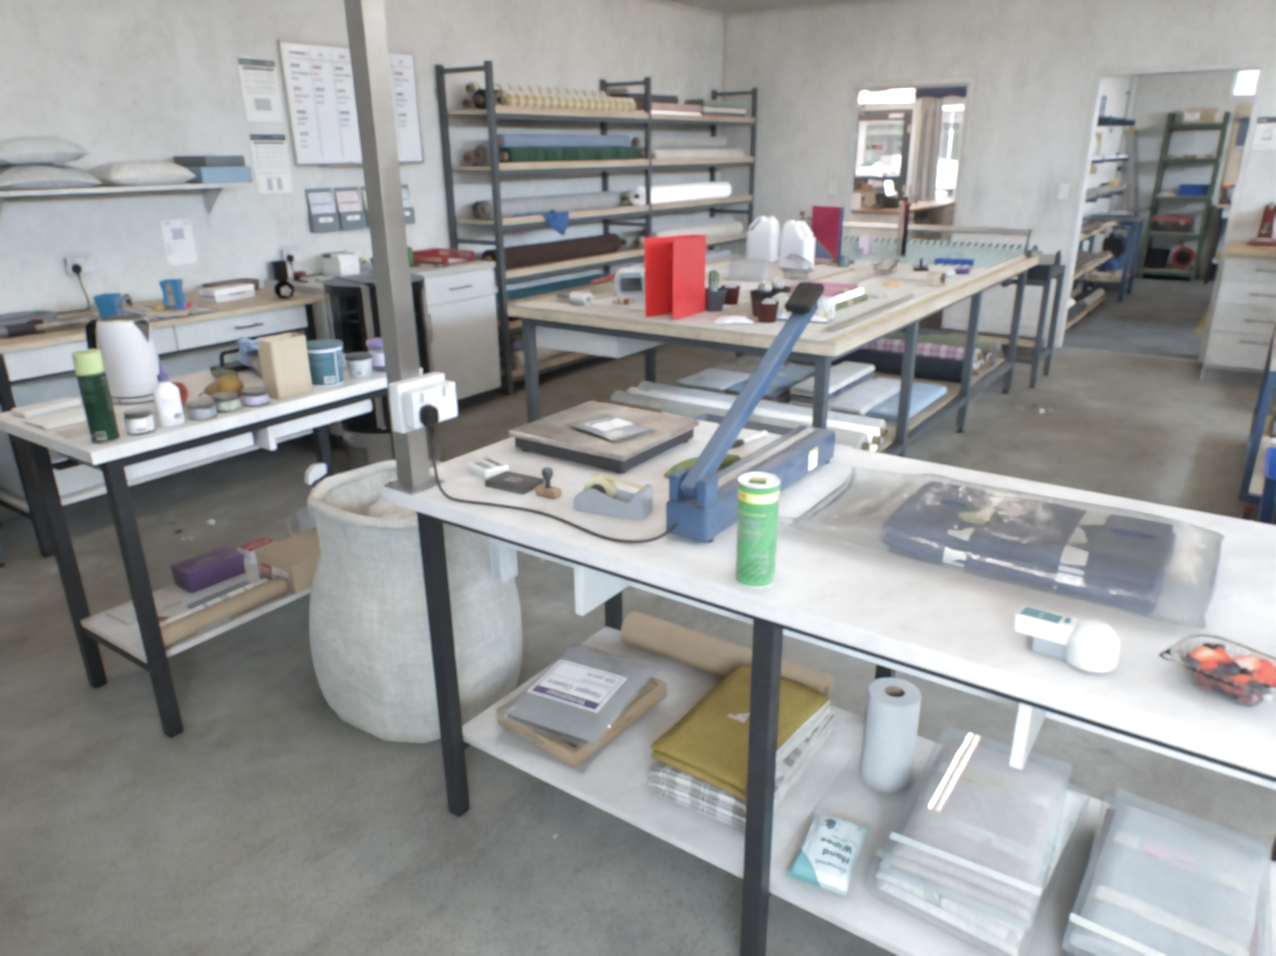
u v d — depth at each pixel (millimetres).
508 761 2084
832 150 7826
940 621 1341
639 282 4300
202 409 2377
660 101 7135
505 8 5886
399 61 5274
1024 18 6703
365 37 1579
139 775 2364
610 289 4388
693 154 7265
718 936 1864
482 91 5521
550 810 2224
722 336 3445
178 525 3953
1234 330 5981
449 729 2111
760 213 8391
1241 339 5973
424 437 1877
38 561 3616
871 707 1915
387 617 2355
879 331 3528
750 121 7868
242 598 2677
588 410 2256
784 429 3878
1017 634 1303
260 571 2898
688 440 2185
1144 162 10900
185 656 2922
